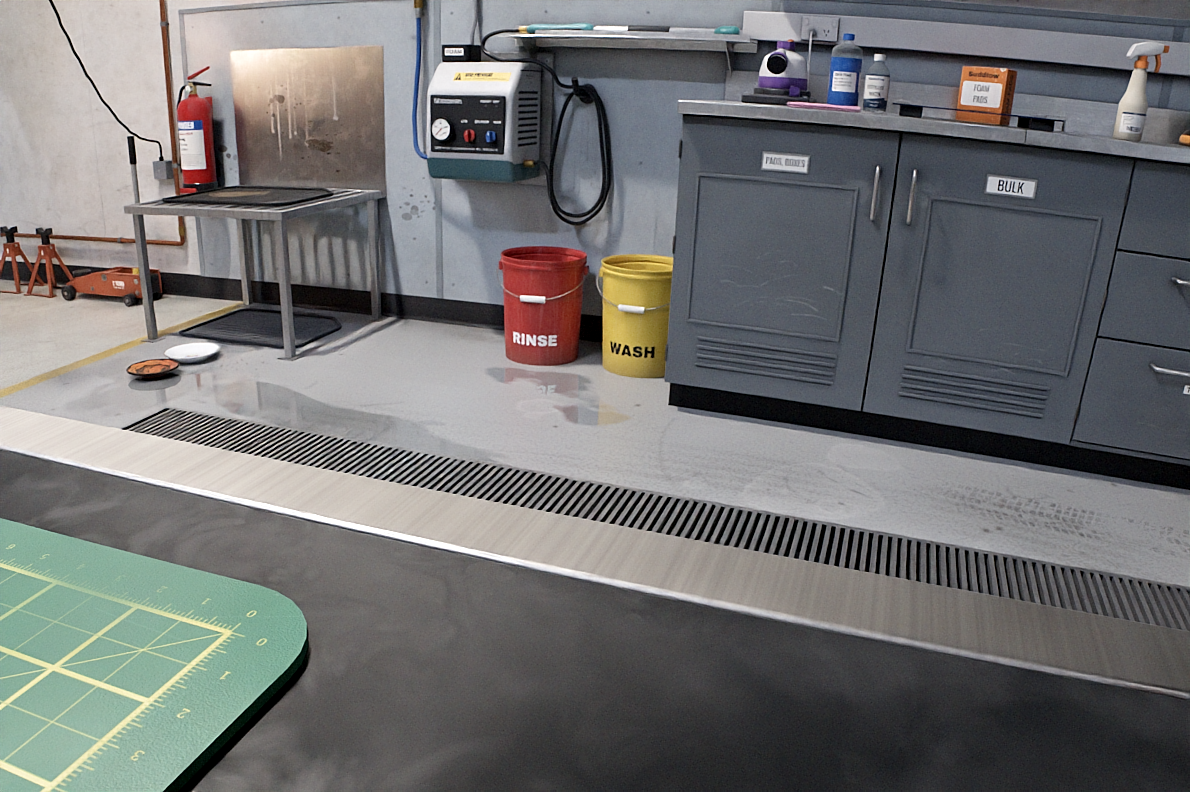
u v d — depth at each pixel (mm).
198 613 187
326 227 3650
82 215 4103
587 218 3185
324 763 152
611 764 154
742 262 2473
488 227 3402
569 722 164
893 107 2729
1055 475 2379
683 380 2673
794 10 2726
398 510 241
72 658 170
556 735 161
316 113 3459
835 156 2273
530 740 159
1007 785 148
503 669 178
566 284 3016
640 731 162
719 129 2351
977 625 195
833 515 2117
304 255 3741
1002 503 2202
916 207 2249
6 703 156
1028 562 1918
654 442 2507
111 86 3757
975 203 2189
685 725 164
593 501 2151
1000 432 2393
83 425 293
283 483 255
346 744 156
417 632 189
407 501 246
